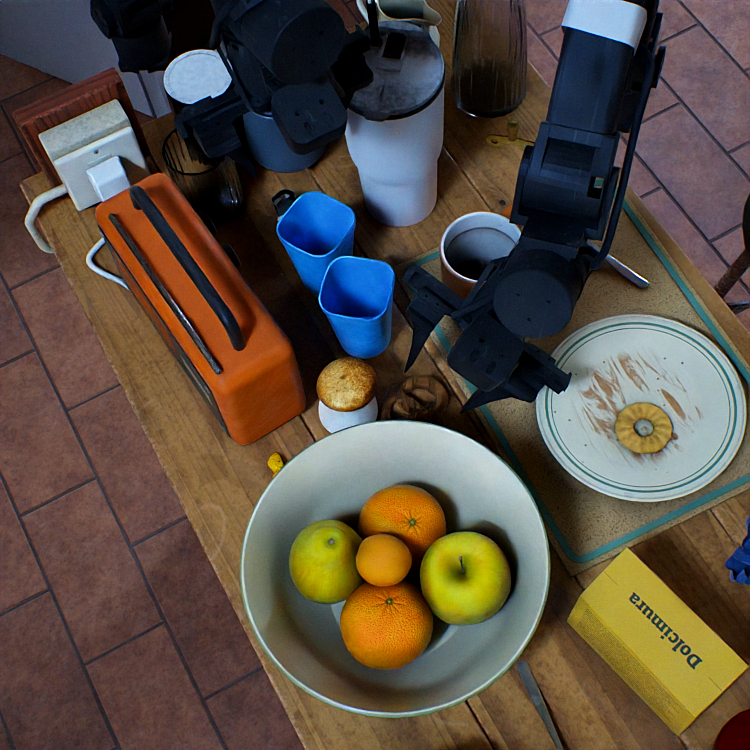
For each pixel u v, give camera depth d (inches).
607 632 37.43
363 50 38.41
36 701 76.66
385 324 43.02
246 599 37.47
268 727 74.93
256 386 40.22
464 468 40.15
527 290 35.58
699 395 43.21
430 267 46.78
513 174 48.65
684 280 45.74
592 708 39.06
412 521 38.89
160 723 75.50
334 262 42.82
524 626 37.01
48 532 81.76
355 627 37.71
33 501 82.87
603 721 38.86
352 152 44.18
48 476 83.63
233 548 42.35
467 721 39.15
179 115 37.10
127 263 42.07
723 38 96.80
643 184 91.05
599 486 41.56
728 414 42.54
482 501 40.32
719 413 42.66
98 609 79.10
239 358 39.69
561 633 40.22
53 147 45.63
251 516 38.68
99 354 87.71
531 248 36.26
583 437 42.76
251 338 40.01
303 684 36.18
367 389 41.29
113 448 84.24
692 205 89.93
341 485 41.07
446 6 52.89
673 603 37.08
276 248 47.84
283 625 38.58
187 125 37.12
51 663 77.70
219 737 74.95
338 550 37.03
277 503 39.51
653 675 36.22
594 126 35.34
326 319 46.24
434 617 40.24
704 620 40.09
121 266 43.48
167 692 76.35
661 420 42.45
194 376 41.96
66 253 48.43
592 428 42.93
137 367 45.87
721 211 89.51
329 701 35.88
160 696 76.26
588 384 43.71
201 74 47.08
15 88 99.57
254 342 39.93
